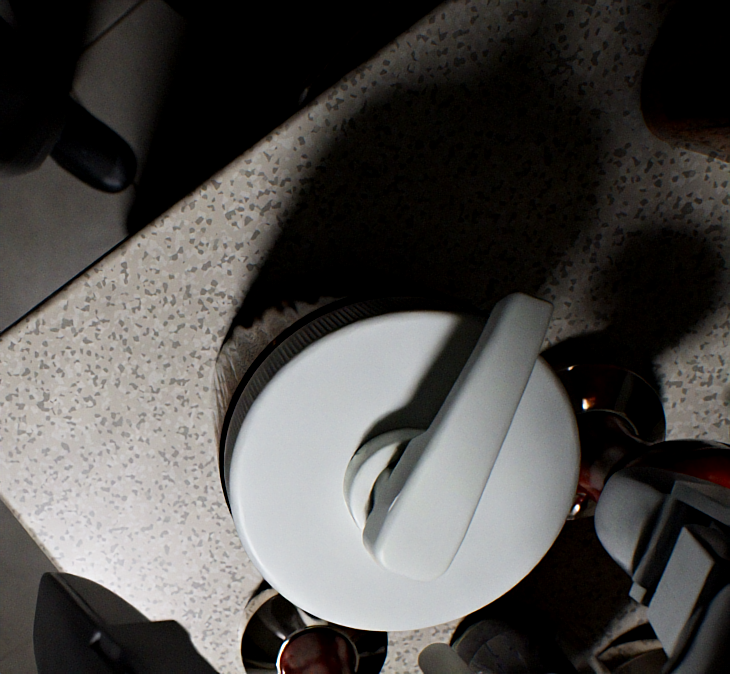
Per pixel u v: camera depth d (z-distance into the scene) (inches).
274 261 11.31
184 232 11.26
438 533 7.51
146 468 12.52
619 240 10.92
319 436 8.30
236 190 11.02
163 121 42.99
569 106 10.40
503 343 6.89
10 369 12.11
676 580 5.76
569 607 12.86
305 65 41.62
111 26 41.65
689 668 3.72
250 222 11.15
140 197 44.43
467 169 10.74
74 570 13.22
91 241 45.40
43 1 41.43
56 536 13.03
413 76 10.40
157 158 43.65
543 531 8.50
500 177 10.75
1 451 12.58
